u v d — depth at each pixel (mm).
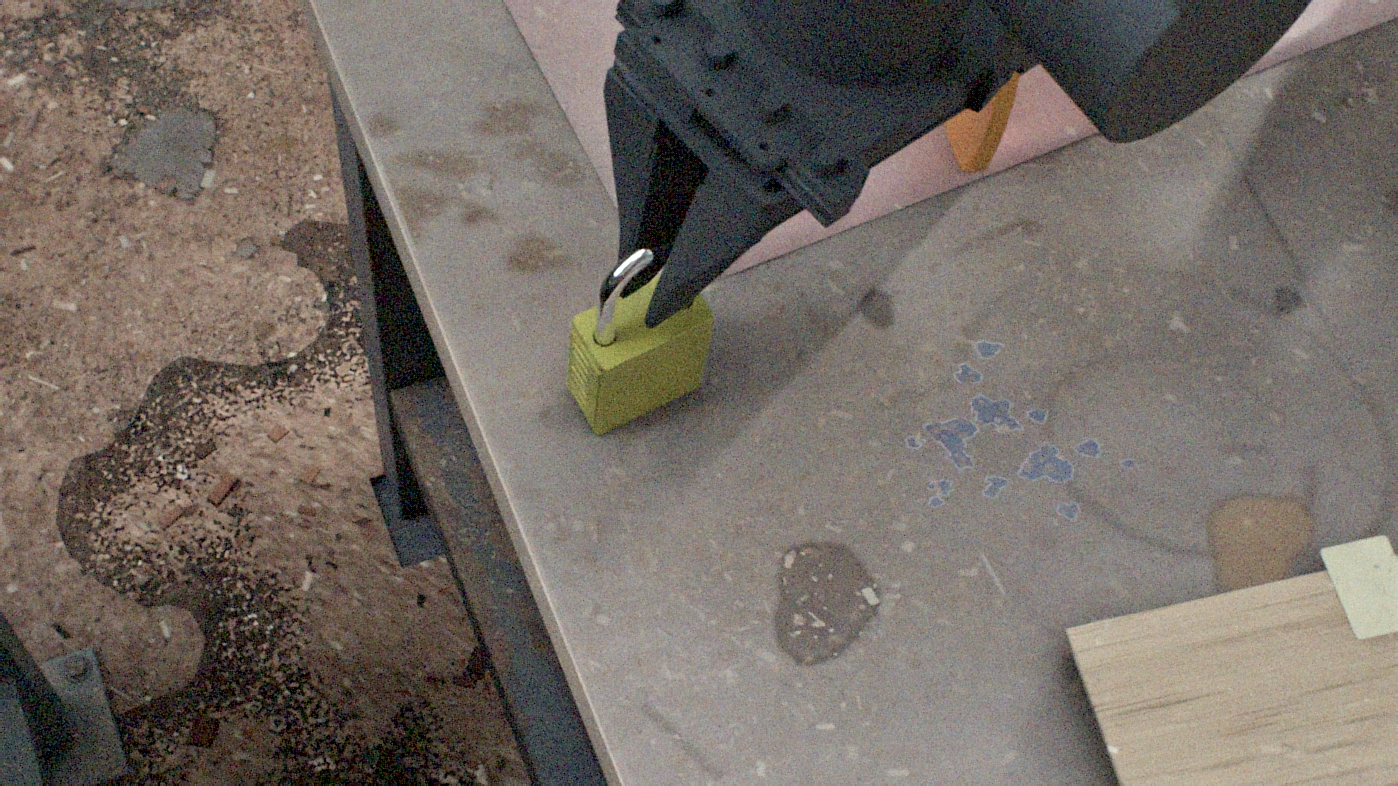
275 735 1387
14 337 1508
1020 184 657
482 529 1222
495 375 620
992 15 505
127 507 1456
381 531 1443
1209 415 625
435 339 648
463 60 667
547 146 655
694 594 593
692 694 580
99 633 1415
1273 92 677
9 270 1531
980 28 502
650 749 573
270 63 1620
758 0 482
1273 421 625
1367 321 642
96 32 1624
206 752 1377
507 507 612
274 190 1571
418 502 1435
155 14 1634
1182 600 599
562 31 673
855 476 611
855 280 639
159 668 1407
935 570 600
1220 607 587
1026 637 592
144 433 1480
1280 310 642
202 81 1610
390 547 1440
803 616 591
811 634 589
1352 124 673
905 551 602
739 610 591
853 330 632
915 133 495
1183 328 638
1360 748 572
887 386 624
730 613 591
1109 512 610
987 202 654
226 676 1407
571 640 586
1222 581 602
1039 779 575
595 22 675
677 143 517
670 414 617
